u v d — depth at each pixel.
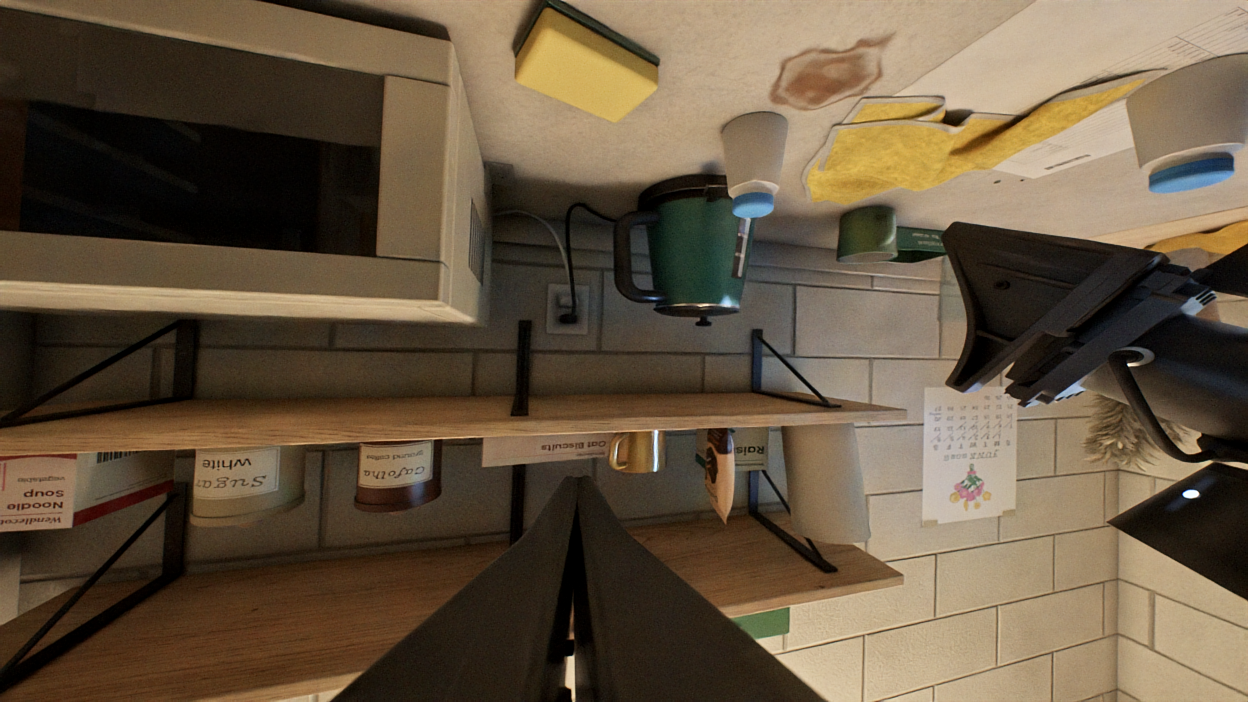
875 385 0.859
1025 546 0.980
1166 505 0.157
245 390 0.556
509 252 0.655
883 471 0.862
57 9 0.211
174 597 0.486
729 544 0.646
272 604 0.476
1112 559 1.071
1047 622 0.998
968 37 0.266
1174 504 0.155
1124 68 0.291
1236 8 0.240
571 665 0.675
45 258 0.208
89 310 0.367
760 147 0.355
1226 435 0.158
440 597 0.495
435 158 0.260
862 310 0.851
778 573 0.564
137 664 0.384
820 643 0.813
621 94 0.296
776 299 0.793
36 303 0.299
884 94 0.326
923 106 0.338
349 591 0.504
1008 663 0.959
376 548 0.598
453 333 0.630
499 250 0.651
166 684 0.363
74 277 0.211
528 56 0.261
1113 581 1.071
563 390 0.677
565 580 0.055
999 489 0.953
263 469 0.424
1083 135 0.380
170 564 0.527
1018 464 0.976
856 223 0.580
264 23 0.235
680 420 0.476
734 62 0.293
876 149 0.405
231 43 0.231
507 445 0.492
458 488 0.630
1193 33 0.259
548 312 0.664
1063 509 1.020
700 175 0.478
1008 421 0.964
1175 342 0.163
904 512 0.877
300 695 0.369
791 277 0.804
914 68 0.296
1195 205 0.548
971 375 0.206
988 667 0.941
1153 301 0.160
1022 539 0.977
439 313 0.320
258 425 0.377
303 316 0.387
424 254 0.257
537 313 0.666
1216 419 0.156
